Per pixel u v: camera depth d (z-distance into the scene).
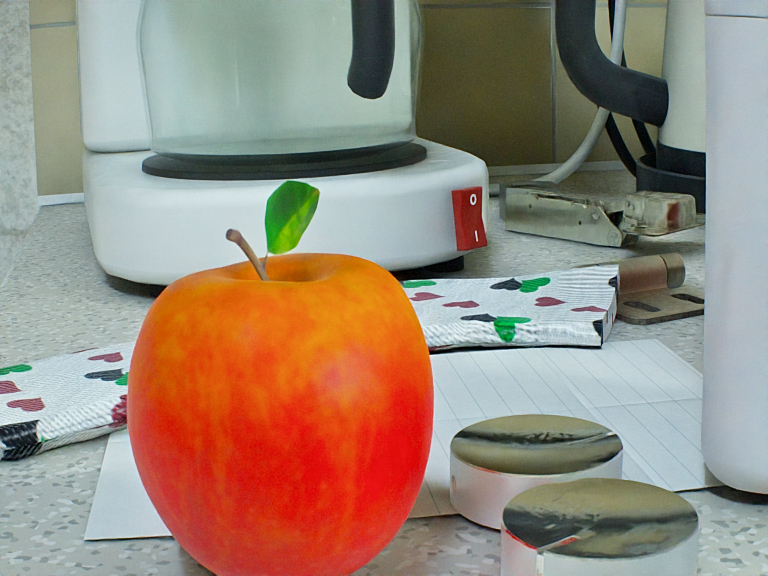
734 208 0.250
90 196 0.531
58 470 0.302
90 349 0.380
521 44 0.801
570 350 0.392
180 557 0.251
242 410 0.207
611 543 0.224
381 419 0.216
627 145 0.828
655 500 0.241
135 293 0.498
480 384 0.360
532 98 0.809
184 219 0.465
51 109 0.746
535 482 0.253
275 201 0.233
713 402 0.263
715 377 0.261
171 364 0.214
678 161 0.629
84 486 0.291
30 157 0.758
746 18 0.240
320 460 0.210
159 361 0.217
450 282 0.458
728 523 0.257
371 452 0.215
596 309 0.410
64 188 0.756
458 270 0.521
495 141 0.809
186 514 0.218
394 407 0.219
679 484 0.278
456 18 0.789
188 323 0.215
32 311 0.473
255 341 0.209
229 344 0.210
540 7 0.799
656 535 0.225
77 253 0.590
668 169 0.641
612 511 0.239
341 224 0.475
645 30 0.817
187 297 0.220
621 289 0.457
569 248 0.562
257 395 0.207
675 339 0.404
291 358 0.209
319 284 0.221
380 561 0.248
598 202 0.578
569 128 0.818
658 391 0.347
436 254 0.496
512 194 0.602
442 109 0.798
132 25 0.599
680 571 0.220
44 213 0.722
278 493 0.210
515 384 0.359
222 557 0.220
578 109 0.817
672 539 0.222
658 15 0.817
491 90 0.802
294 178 0.487
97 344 0.421
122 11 0.596
